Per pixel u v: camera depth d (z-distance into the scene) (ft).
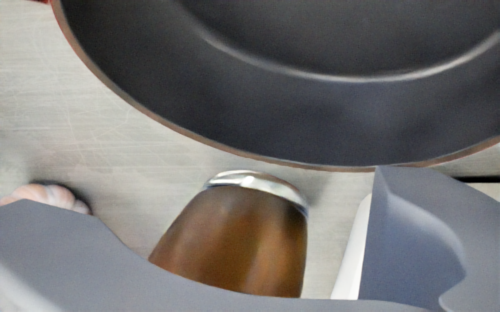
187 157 2.135
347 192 2.118
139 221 2.330
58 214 0.831
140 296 0.702
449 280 0.800
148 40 1.798
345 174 2.079
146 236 2.367
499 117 1.679
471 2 1.687
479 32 1.729
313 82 1.868
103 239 0.777
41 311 0.693
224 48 1.857
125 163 2.188
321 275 2.347
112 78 1.749
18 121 2.154
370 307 0.701
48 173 2.265
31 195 2.218
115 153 2.170
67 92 2.059
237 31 1.832
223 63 1.856
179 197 2.238
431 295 0.838
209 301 0.699
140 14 1.782
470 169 1.998
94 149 2.174
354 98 1.849
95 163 2.207
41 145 2.198
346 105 1.849
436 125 1.768
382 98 1.835
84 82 2.028
